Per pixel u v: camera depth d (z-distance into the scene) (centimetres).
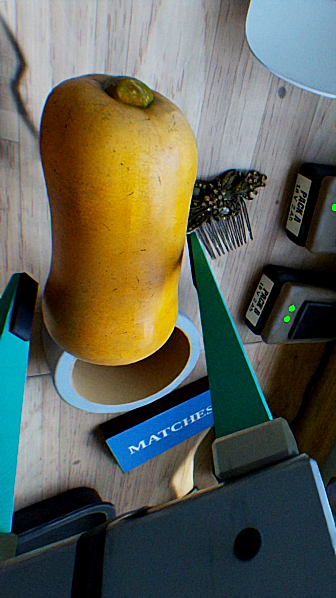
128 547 7.8
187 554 7.8
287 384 48.6
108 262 13.2
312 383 51.9
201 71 21.5
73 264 13.3
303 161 29.9
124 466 33.6
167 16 19.0
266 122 25.9
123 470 33.9
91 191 11.3
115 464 35.5
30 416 26.7
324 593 7.4
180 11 19.3
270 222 31.2
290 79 19.8
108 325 15.3
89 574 7.5
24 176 18.9
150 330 16.7
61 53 17.2
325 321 36.5
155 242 13.6
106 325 15.2
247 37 19.5
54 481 31.7
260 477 8.7
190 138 12.5
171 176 12.1
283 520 8.1
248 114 24.7
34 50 16.6
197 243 16.1
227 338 13.0
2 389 12.7
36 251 21.1
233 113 24.0
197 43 20.5
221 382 11.9
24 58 16.6
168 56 20.0
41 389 26.1
